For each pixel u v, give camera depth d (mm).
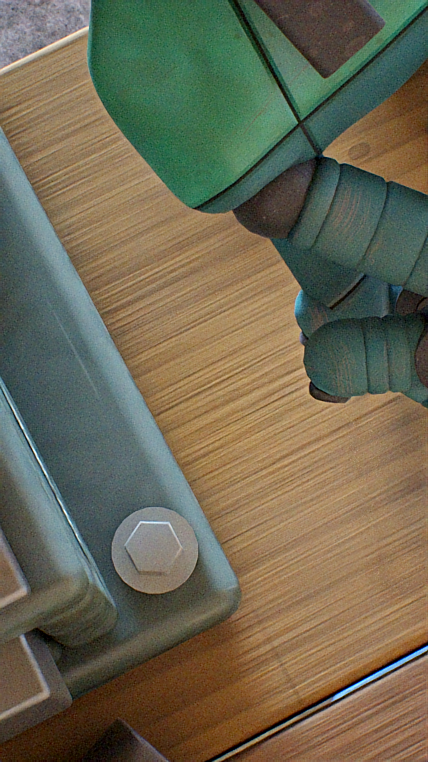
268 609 474
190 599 457
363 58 308
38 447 469
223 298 496
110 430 469
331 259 329
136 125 327
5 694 384
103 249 501
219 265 498
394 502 479
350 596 474
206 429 487
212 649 472
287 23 287
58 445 469
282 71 309
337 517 479
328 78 309
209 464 484
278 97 311
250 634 472
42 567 368
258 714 467
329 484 481
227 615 462
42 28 1532
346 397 340
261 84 310
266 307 495
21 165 508
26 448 398
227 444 485
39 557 369
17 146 510
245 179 316
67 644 435
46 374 474
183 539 460
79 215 504
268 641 471
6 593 359
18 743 467
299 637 471
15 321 478
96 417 470
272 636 472
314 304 370
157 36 318
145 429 470
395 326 336
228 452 485
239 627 473
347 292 366
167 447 474
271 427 486
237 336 493
